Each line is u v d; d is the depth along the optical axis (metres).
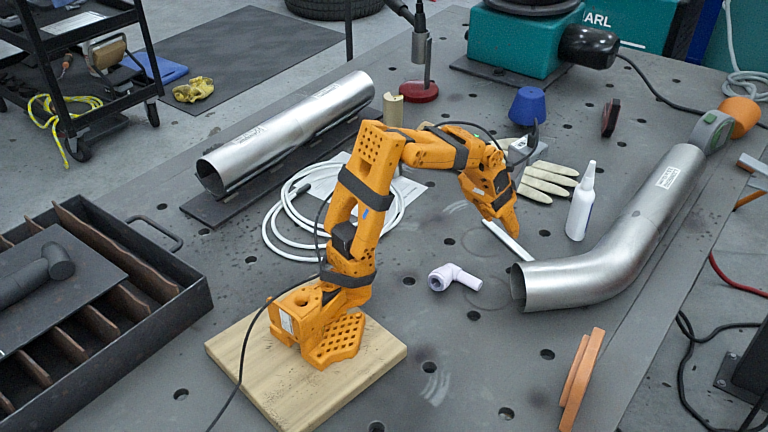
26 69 2.898
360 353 0.701
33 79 2.816
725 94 1.210
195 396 0.681
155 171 1.023
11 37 2.306
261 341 0.717
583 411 0.661
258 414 0.663
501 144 1.056
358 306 0.782
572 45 1.205
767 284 2.017
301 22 3.791
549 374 0.698
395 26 3.738
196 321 0.766
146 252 0.829
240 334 0.725
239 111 2.952
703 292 1.993
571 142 1.075
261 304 0.787
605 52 1.177
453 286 0.807
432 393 0.680
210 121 2.882
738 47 1.416
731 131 1.026
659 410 1.659
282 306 0.646
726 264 2.092
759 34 1.378
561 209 0.930
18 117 2.932
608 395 0.676
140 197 0.967
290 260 0.850
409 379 0.695
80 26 2.435
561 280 0.737
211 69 3.297
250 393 0.662
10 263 0.745
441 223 0.908
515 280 0.794
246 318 0.744
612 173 1.001
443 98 1.205
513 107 1.083
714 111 1.015
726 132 1.015
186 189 0.982
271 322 0.682
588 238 0.878
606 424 0.648
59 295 0.702
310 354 0.681
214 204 0.938
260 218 0.923
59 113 2.391
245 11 3.944
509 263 0.840
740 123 1.043
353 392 0.668
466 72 1.287
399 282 0.814
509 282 0.812
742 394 1.686
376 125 0.627
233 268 0.839
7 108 3.002
